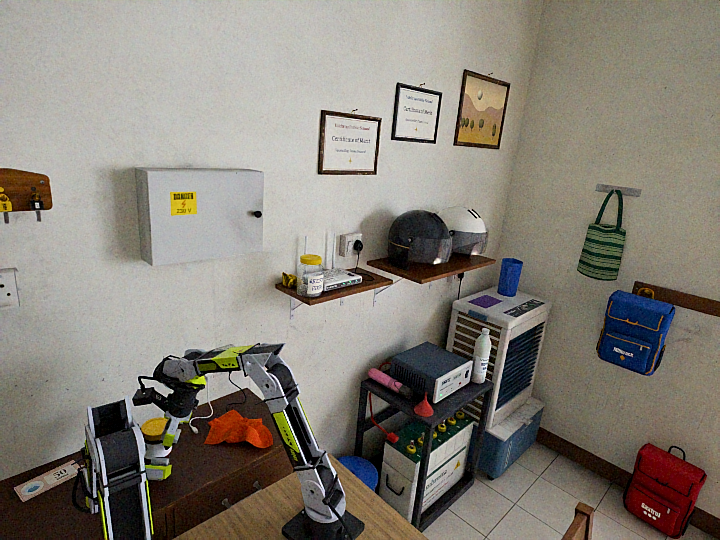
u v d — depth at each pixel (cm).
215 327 144.1
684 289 210.1
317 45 143.2
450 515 215.8
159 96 113.7
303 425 102.2
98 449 66.0
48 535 97.6
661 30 201.5
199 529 101.3
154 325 129.1
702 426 213.3
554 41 234.4
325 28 143.7
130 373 127.8
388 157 181.5
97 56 102.1
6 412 108.0
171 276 128.8
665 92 203.9
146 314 126.5
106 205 111.7
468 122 214.3
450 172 216.0
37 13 92.7
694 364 211.8
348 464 200.8
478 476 243.0
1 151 94.4
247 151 135.5
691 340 211.2
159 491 111.7
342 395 201.8
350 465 200.3
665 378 221.3
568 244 245.0
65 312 111.5
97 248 112.8
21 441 112.1
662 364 221.4
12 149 95.7
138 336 126.5
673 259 211.5
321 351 183.7
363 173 171.5
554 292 254.6
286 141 144.5
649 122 210.0
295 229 156.9
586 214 236.1
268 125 138.3
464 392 202.1
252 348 101.7
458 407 190.8
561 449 265.8
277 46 133.4
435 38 182.6
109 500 71.4
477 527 210.3
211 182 120.9
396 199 192.2
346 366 198.3
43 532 98.2
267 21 129.0
